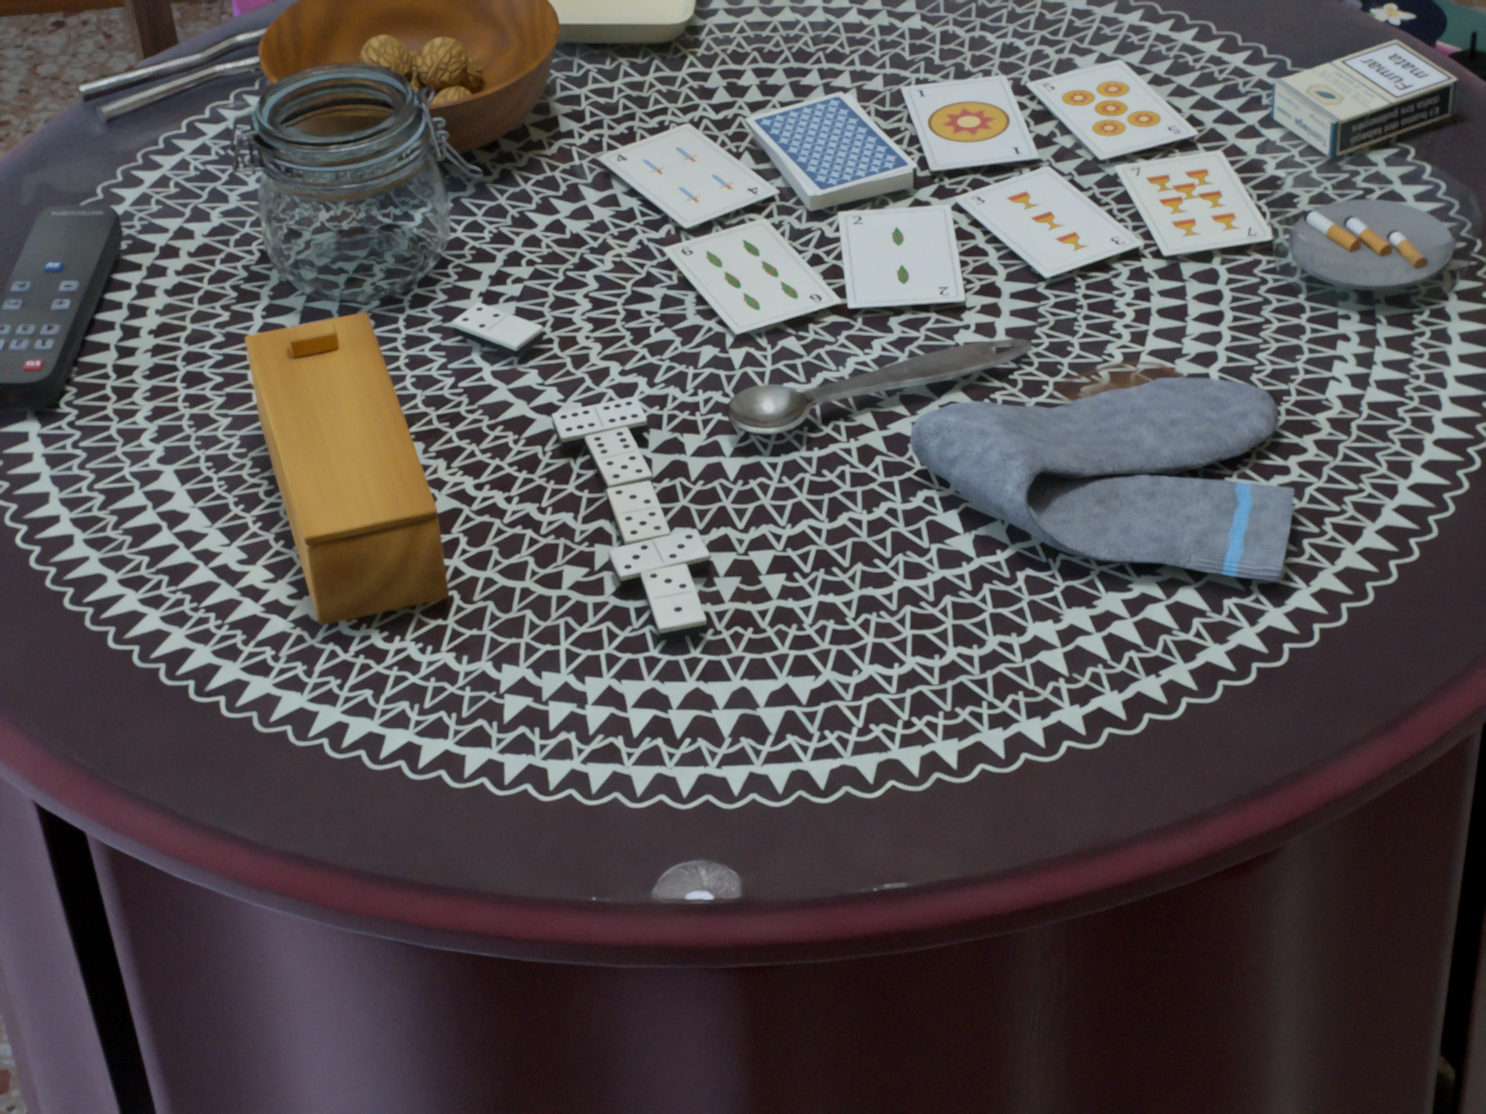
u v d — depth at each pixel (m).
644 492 1.541
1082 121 1.811
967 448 1.525
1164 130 1.798
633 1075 1.411
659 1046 1.392
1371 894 1.497
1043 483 1.527
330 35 1.866
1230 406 1.569
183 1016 1.510
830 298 1.681
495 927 1.334
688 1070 1.393
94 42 3.540
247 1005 1.492
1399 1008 1.559
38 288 1.695
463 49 1.820
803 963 1.357
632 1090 1.417
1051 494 1.521
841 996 1.381
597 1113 1.431
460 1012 1.393
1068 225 1.725
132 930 1.478
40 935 1.619
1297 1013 1.493
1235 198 1.737
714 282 1.699
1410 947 1.535
